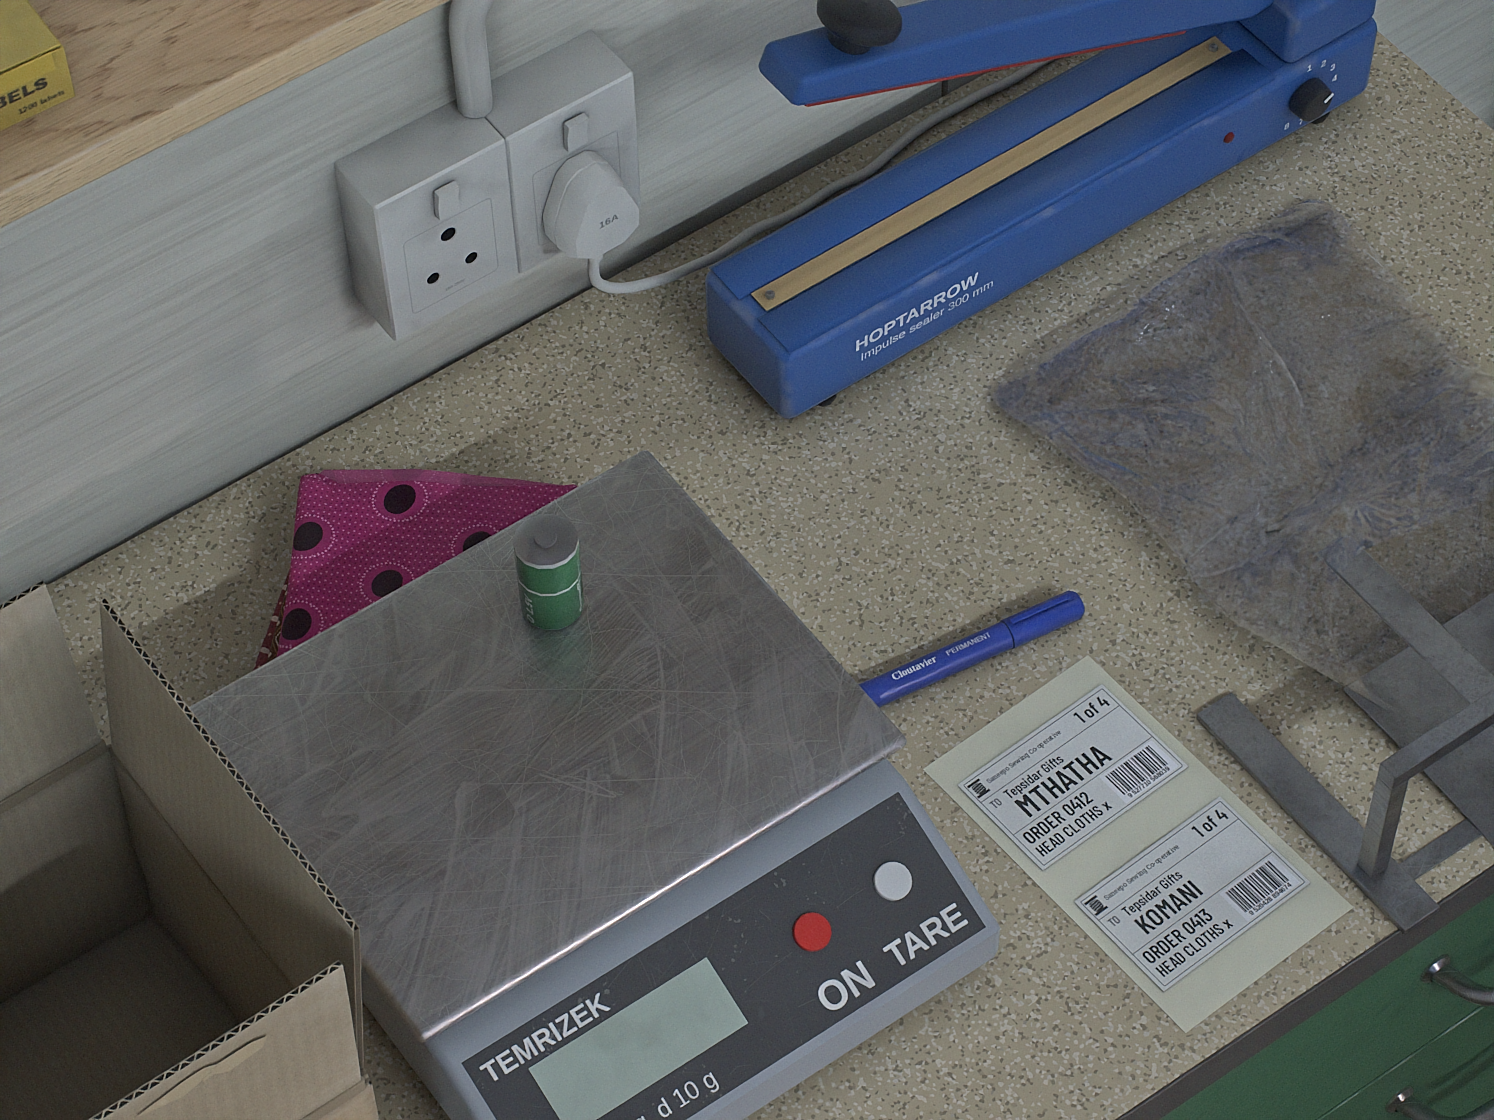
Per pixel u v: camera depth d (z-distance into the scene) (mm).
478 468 2116
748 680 1901
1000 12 2024
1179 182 2198
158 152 1893
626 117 2040
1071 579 2058
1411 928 1915
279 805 1862
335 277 2051
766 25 2133
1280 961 1907
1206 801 1967
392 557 2036
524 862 1838
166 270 1960
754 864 1860
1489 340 2154
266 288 2021
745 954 1844
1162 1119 1962
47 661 1747
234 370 2053
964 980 1905
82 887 1879
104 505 2065
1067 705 2007
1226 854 1946
